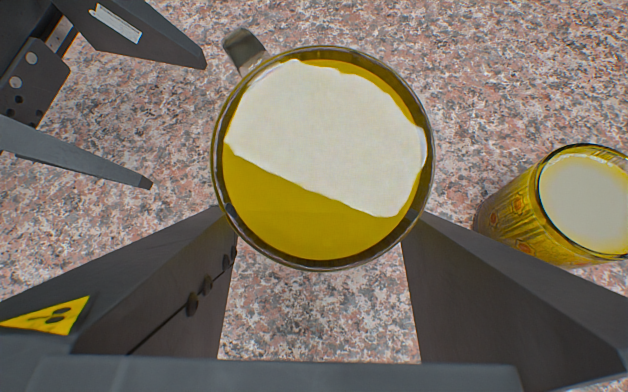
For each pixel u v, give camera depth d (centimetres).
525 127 33.6
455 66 36.5
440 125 34.1
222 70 37.7
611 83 34.9
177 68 38.0
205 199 32.4
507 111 34.3
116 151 34.6
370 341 27.4
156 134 35.1
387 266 29.4
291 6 40.6
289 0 40.9
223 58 38.2
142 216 32.0
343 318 28.1
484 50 37.1
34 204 32.9
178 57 18.2
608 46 36.6
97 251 31.0
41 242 31.6
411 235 12.1
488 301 7.0
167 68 38.1
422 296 10.8
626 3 38.5
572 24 37.8
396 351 27.1
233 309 28.7
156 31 16.7
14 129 12.9
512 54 36.7
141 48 18.3
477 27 38.2
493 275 6.8
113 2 15.6
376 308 28.3
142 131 35.3
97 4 15.9
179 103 36.4
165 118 35.8
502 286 6.5
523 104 34.5
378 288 28.8
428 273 10.4
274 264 29.9
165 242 7.8
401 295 28.5
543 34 37.5
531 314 5.6
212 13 40.7
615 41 36.7
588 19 38.0
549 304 5.2
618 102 34.1
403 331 27.6
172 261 6.8
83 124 35.9
